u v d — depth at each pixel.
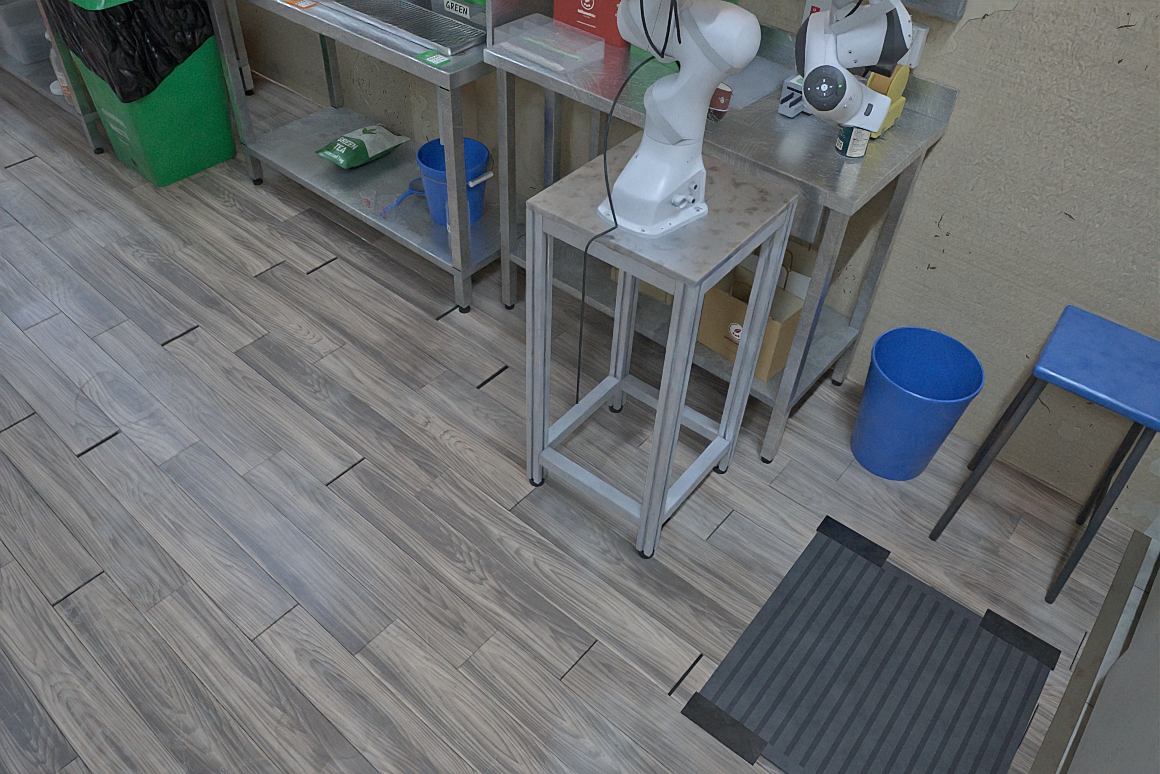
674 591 2.000
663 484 1.859
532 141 2.932
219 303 2.697
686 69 1.417
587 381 2.503
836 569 2.054
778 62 2.148
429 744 1.717
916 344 2.238
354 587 1.974
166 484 2.167
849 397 2.497
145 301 2.691
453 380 2.484
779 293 2.179
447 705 1.778
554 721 1.762
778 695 1.815
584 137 2.760
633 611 1.958
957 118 1.943
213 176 3.245
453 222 2.470
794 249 2.324
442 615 1.931
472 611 1.941
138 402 2.371
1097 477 2.178
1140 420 1.641
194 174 3.251
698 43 1.373
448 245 2.678
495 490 2.197
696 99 1.458
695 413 2.231
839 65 1.356
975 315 2.175
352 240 2.970
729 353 2.242
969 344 2.230
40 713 1.720
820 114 1.394
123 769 1.649
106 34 2.691
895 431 2.136
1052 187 1.882
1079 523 2.178
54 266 2.806
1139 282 1.861
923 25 1.873
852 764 1.712
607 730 1.753
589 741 1.734
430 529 2.101
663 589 2.003
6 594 1.916
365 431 2.327
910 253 2.207
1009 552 2.113
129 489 2.150
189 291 2.735
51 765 1.646
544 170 2.714
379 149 2.986
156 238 2.940
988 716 1.793
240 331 2.604
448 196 2.419
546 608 1.955
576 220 1.585
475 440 2.319
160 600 1.925
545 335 1.863
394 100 3.331
